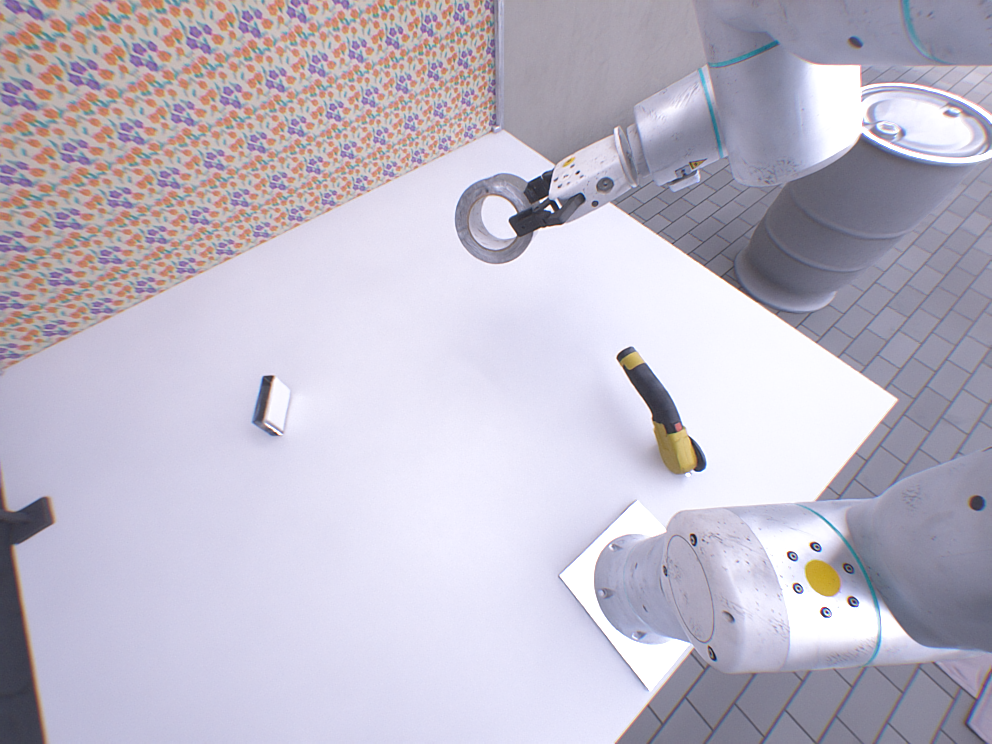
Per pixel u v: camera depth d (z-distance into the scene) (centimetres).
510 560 68.8
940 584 22.1
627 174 48.8
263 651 63.1
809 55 24.8
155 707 59.9
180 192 88.9
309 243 108.1
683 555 33.9
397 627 64.3
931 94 139.8
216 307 97.8
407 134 114.0
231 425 82.3
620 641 61.6
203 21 73.3
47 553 70.9
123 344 92.9
